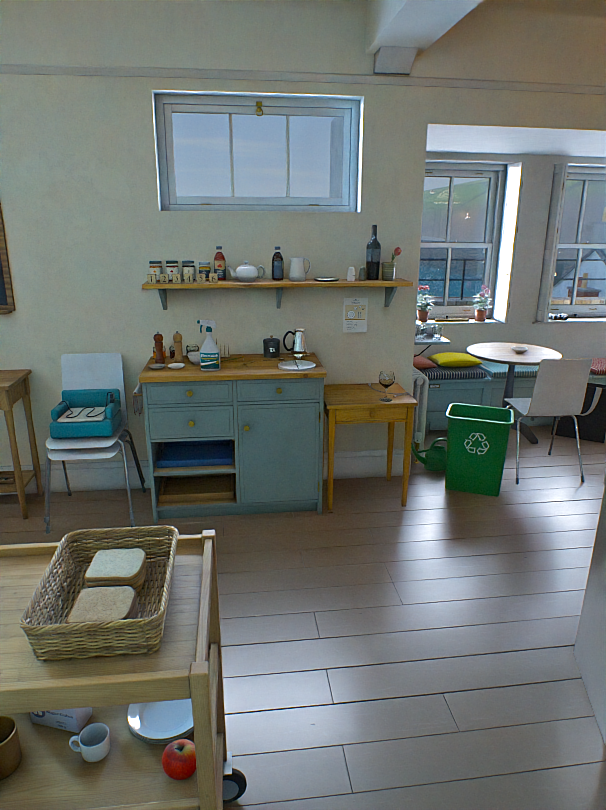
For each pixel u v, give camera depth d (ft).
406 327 11.541
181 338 10.301
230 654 7.270
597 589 6.585
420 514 10.809
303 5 9.586
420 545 9.769
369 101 10.180
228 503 10.522
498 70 10.284
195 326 11.010
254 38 9.653
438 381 14.701
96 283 10.543
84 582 4.063
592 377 15.259
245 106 10.270
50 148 9.772
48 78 9.450
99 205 10.147
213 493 10.633
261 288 10.948
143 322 10.864
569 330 16.436
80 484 11.612
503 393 15.165
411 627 7.777
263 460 10.298
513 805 5.352
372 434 12.163
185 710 4.162
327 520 10.578
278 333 11.253
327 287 11.099
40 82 9.452
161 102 10.062
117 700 3.144
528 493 11.661
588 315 16.990
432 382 14.689
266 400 10.008
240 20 9.545
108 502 11.197
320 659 7.196
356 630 7.717
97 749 3.744
